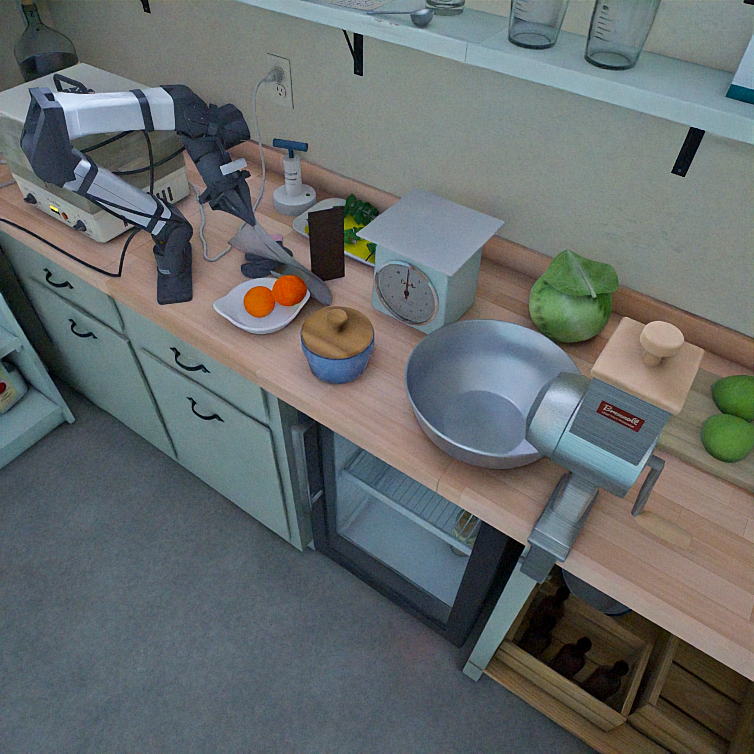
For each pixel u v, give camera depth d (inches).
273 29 50.41
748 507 35.37
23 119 45.69
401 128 49.08
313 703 58.20
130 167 49.49
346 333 39.76
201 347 44.68
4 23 63.87
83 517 71.19
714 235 39.54
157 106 38.51
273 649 61.57
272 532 70.62
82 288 53.86
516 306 47.37
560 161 42.75
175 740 55.64
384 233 40.76
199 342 44.34
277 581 66.56
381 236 40.50
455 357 40.87
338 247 46.89
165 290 46.92
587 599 61.21
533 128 42.40
